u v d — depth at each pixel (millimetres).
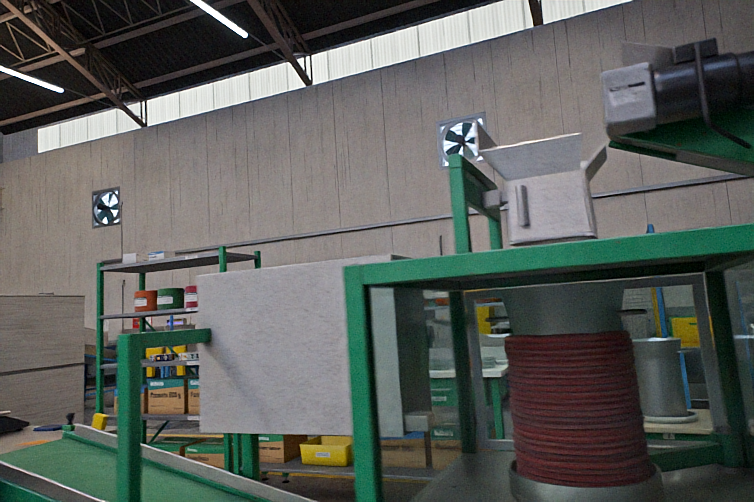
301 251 12216
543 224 1201
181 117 14031
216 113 13519
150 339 1464
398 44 11762
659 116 1066
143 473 1834
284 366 1563
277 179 12639
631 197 9641
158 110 14363
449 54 11220
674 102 1040
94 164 15045
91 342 9453
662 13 9715
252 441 1796
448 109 11125
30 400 5949
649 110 1055
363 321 1039
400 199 11373
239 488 1758
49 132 15947
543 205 1206
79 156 15301
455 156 1189
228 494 1753
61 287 15131
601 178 9861
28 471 1628
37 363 6054
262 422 1575
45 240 15545
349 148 11957
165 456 1886
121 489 1368
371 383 1036
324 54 12485
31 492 1594
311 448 3747
